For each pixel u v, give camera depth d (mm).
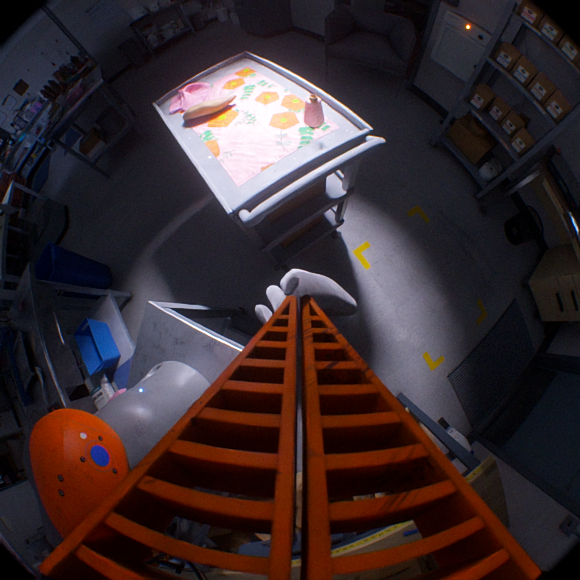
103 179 1644
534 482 373
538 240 1170
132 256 1505
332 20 815
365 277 1333
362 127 516
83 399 623
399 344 1279
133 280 1485
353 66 1500
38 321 562
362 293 1327
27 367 498
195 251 1449
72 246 1617
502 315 1201
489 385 1165
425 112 1389
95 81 732
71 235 1635
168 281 1452
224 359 512
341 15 821
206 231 1454
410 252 1317
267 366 53
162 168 1554
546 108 315
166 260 1467
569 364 712
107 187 1621
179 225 1480
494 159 1051
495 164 1048
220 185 551
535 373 1071
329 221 1213
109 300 1212
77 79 749
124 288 1490
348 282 1340
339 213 1090
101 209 1601
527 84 315
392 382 1263
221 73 610
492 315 1218
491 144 956
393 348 1281
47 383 522
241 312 1307
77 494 95
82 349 1032
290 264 1326
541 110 346
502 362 1167
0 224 943
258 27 1459
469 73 689
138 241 1510
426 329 1269
